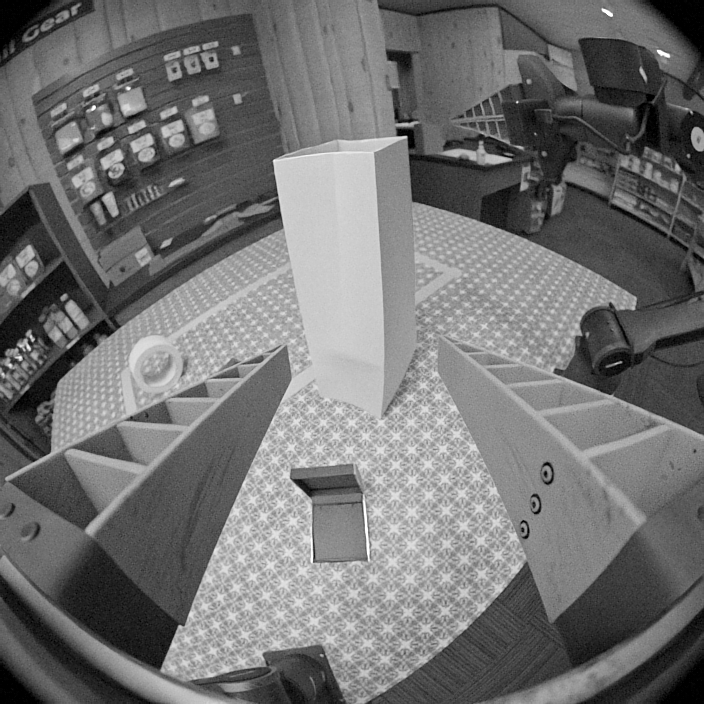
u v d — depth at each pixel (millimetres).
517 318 506
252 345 562
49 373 1065
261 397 94
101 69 468
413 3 1483
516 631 620
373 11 519
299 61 845
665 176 1890
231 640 220
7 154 370
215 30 664
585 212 2803
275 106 1182
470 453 357
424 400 425
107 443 52
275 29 743
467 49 1907
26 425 847
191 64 708
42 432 931
